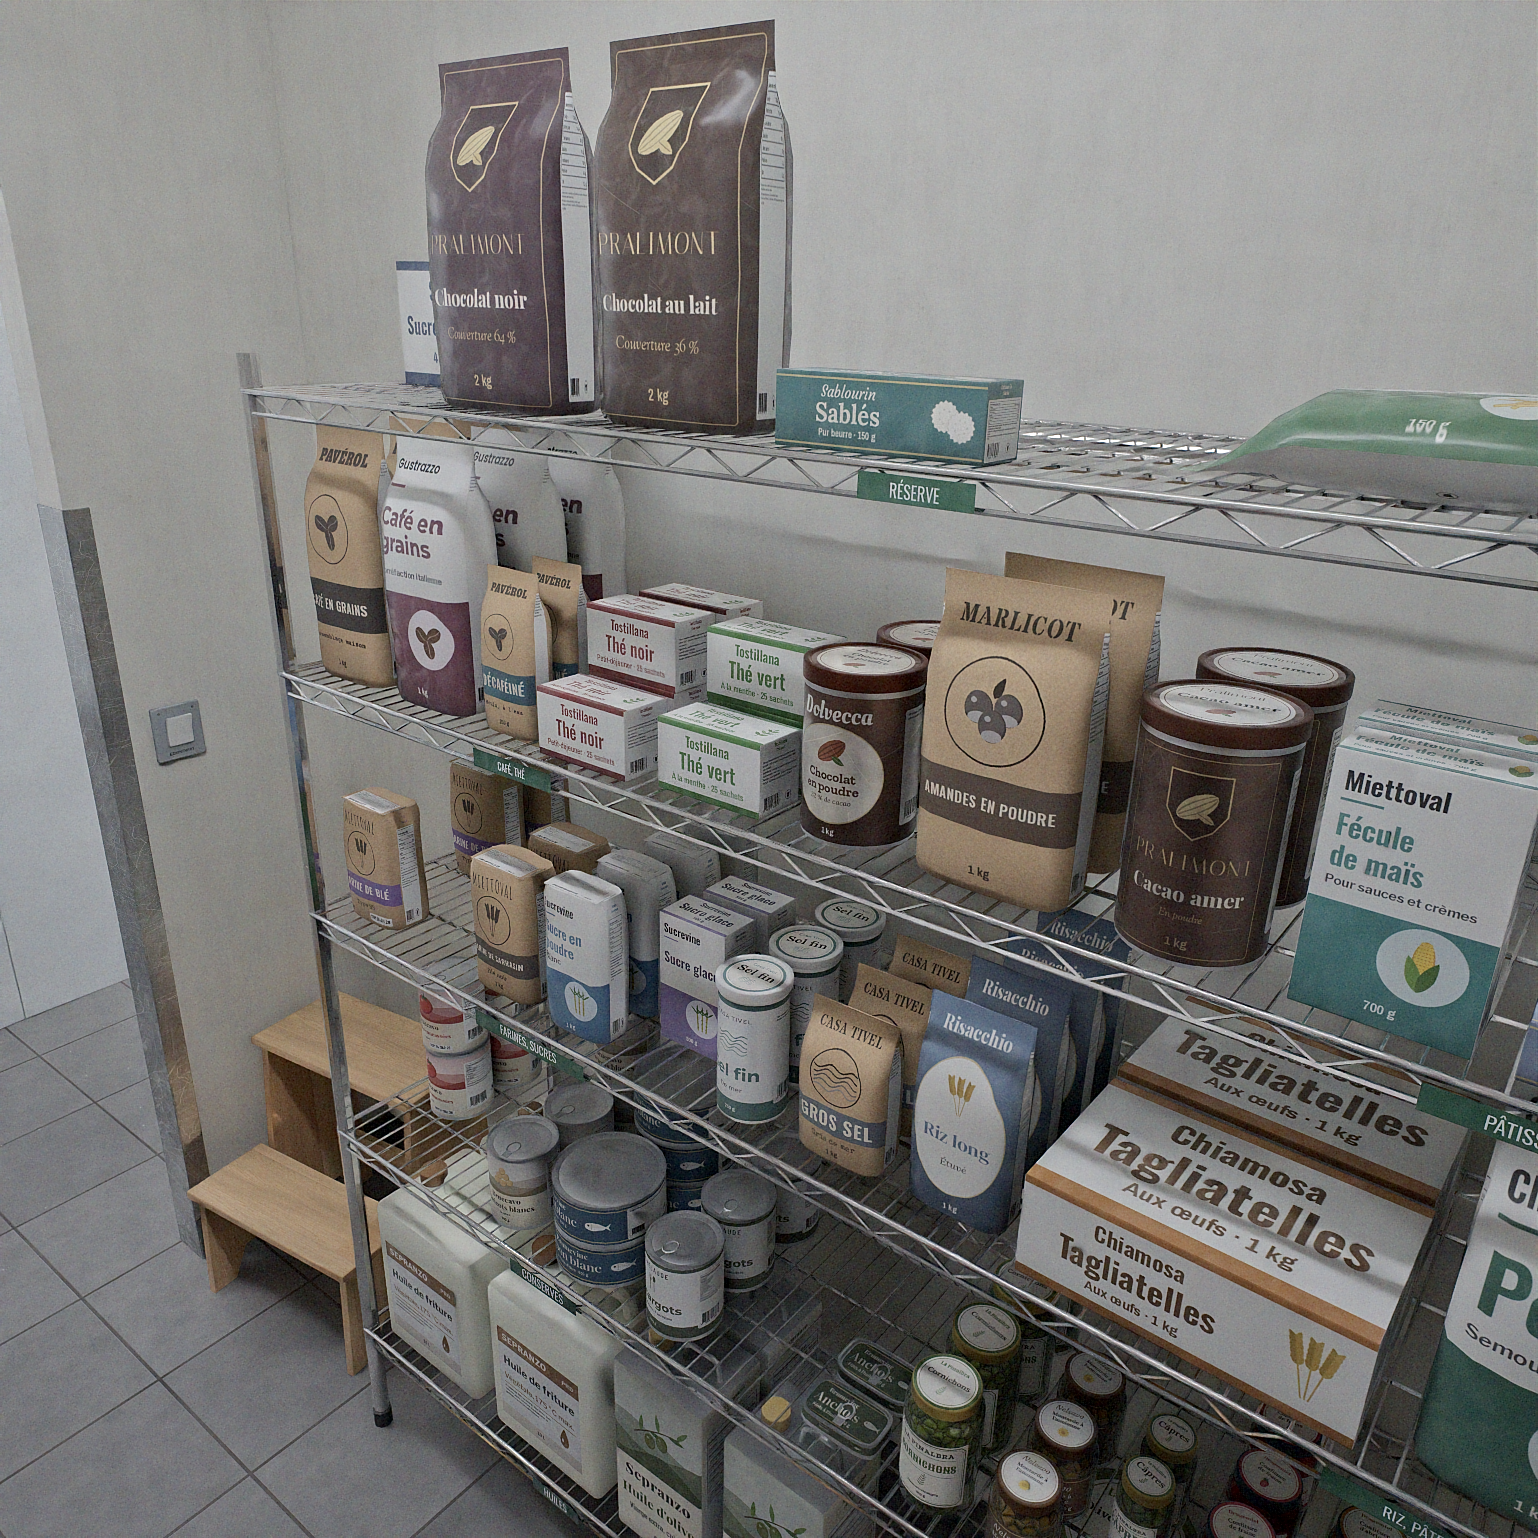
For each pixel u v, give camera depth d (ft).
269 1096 7.836
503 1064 6.462
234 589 7.108
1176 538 2.724
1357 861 2.765
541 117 3.743
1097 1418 4.379
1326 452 2.603
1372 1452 4.761
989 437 3.049
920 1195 3.936
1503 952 2.705
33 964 10.530
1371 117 3.561
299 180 6.682
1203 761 2.889
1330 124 3.629
